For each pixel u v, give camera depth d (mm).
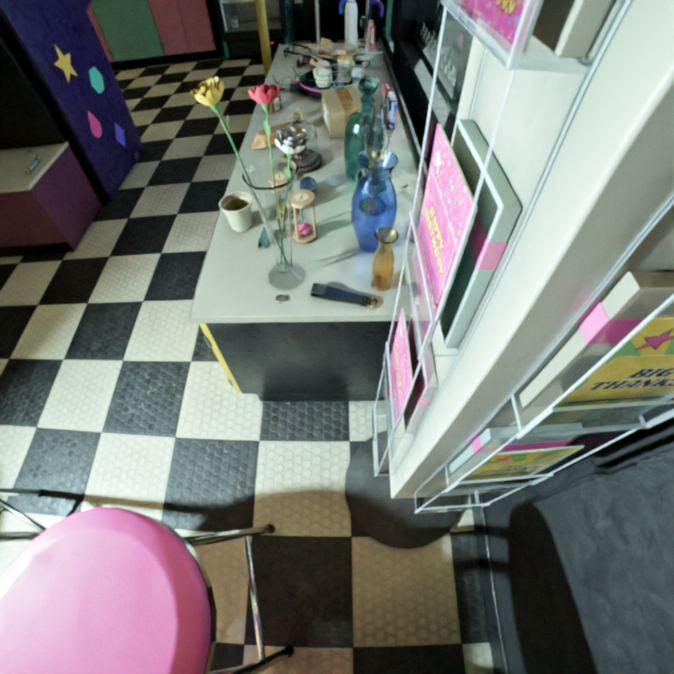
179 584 425
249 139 1350
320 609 910
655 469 406
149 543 453
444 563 968
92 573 425
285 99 1566
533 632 662
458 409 319
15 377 1340
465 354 301
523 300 199
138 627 392
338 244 994
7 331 1477
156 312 1512
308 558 990
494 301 240
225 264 963
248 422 1236
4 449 1167
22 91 1419
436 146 264
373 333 923
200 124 2507
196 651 387
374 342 958
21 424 1223
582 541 537
